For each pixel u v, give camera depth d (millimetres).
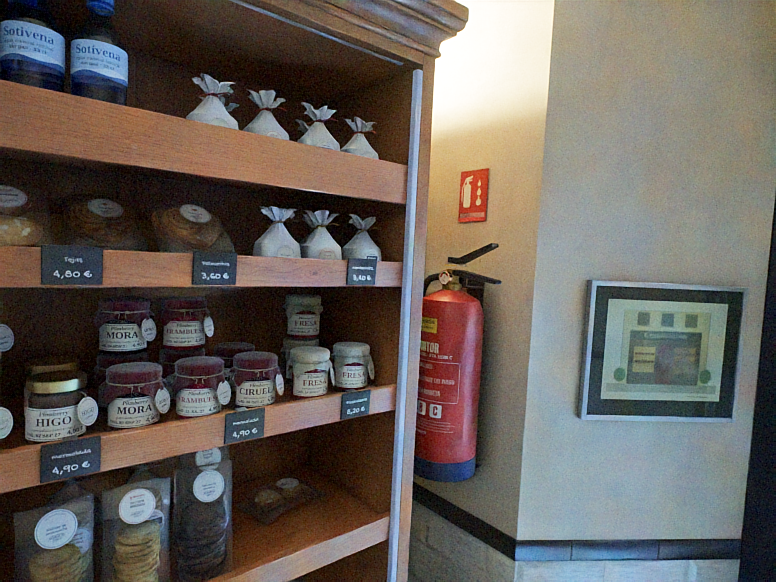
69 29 791
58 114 548
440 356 1020
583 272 1025
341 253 857
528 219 1028
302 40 789
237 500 993
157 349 933
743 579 1099
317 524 919
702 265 1049
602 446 1056
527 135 1029
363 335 1005
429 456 1039
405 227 886
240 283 699
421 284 906
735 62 1024
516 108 1050
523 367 1039
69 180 822
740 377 1075
